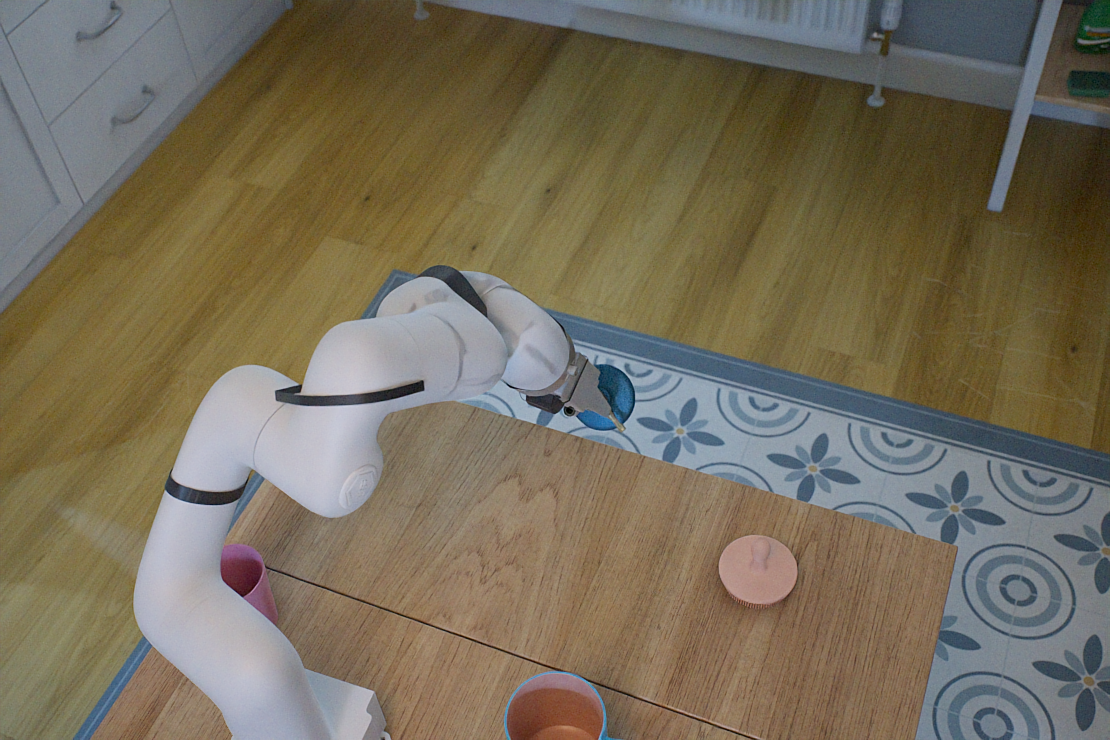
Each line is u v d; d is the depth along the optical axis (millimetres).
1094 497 2280
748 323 2621
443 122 3143
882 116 3054
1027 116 2596
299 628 1351
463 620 1346
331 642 1337
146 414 2552
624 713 1263
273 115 3204
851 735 1234
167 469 2454
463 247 2830
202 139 3155
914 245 2747
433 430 1524
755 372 2528
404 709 1281
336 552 1414
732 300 2669
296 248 2861
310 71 3325
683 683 1281
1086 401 2430
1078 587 2159
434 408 1547
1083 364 2493
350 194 2977
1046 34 2447
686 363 2555
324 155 3083
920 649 1291
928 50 3024
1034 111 3018
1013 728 1997
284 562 1409
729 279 2711
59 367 2655
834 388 2488
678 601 1346
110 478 2447
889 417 2431
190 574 1071
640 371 2548
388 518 1441
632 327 2634
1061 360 2503
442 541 1415
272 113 3210
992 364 2507
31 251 2772
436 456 1497
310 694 1104
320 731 1137
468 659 1314
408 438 1518
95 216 2979
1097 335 2541
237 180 3038
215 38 3219
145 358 2658
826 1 2888
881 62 2998
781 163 2959
